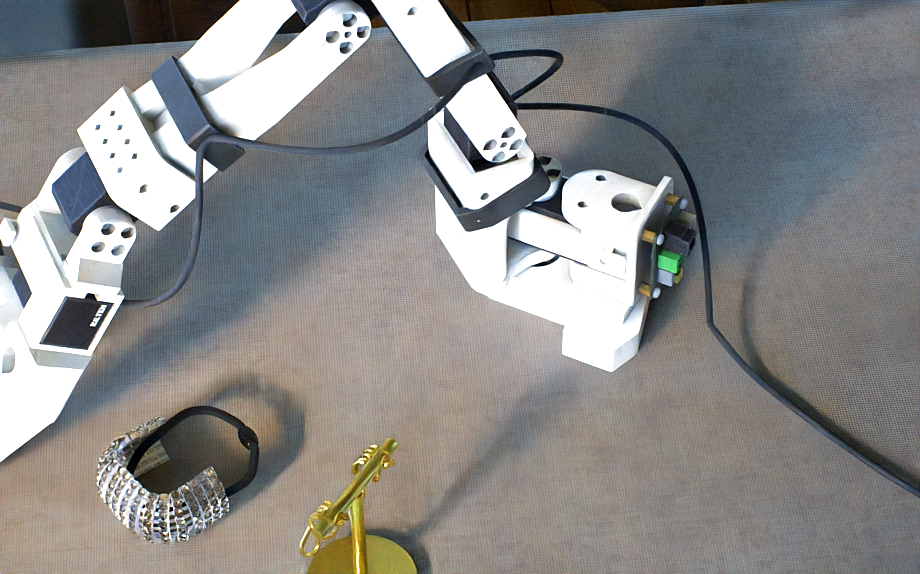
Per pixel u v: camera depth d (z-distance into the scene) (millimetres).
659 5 1617
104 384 1138
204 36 1015
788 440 1108
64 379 1035
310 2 983
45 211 1036
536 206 1128
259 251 1200
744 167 1239
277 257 1197
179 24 1579
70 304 1010
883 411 1119
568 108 1148
